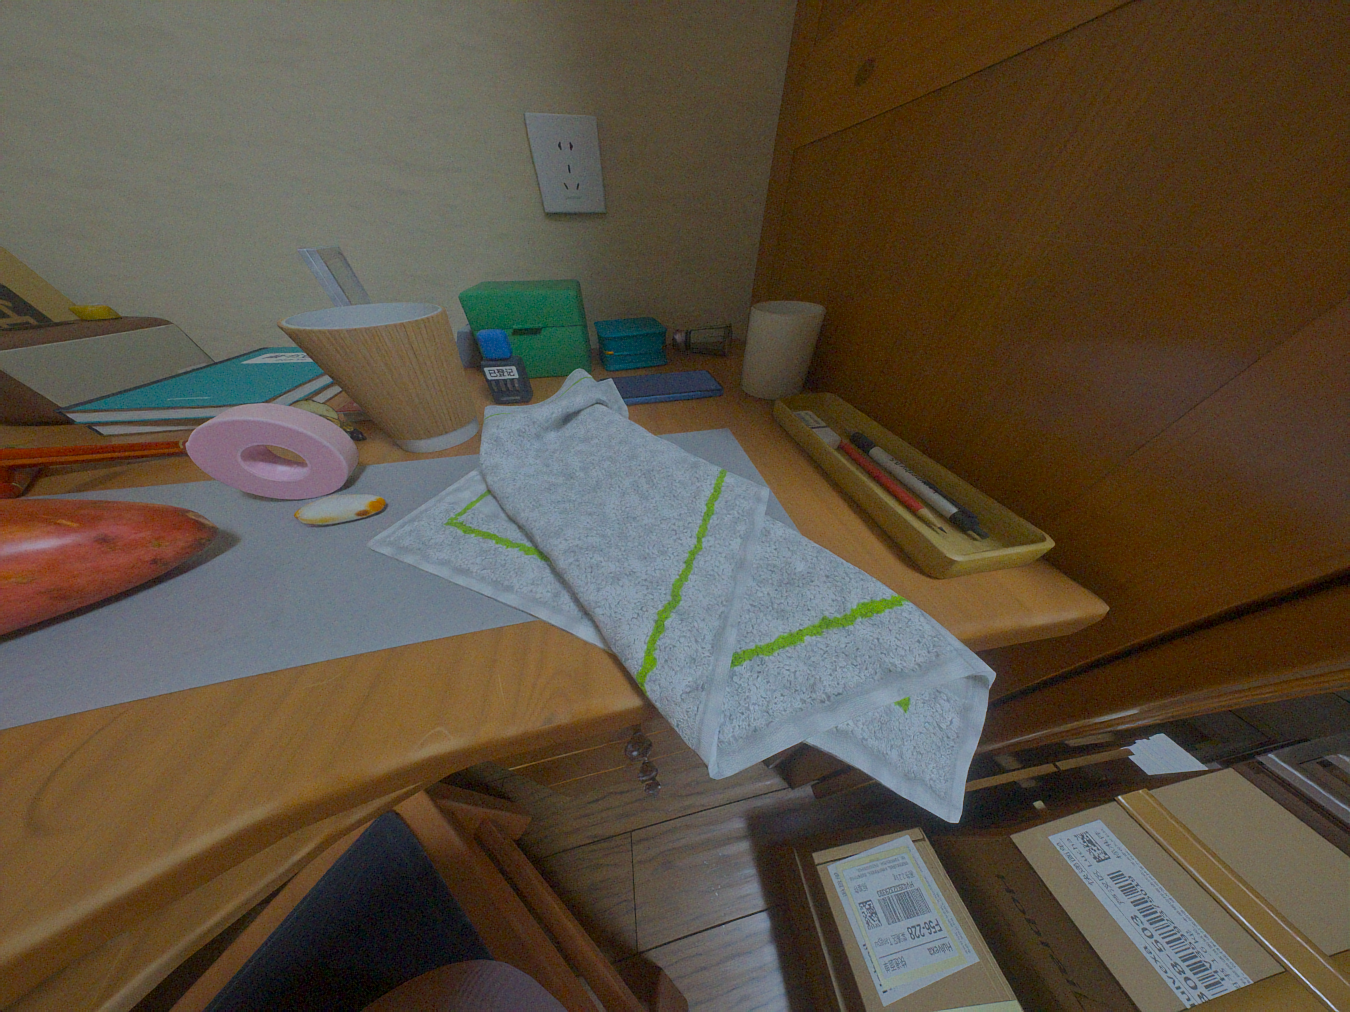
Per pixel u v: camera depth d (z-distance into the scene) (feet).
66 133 1.158
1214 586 0.501
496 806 1.725
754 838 2.016
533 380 1.428
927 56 0.791
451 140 1.265
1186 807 1.343
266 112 1.171
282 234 1.354
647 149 1.369
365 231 1.382
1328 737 1.961
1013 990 1.414
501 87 1.208
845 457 0.899
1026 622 0.549
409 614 0.561
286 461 0.797
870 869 1.471
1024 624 0.548
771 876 1.909
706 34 1.218
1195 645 0.550
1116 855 1.241
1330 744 1.895
